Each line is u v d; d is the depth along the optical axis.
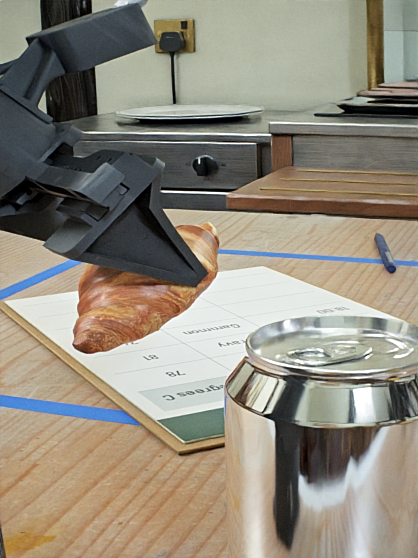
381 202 1.095
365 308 0.678
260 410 0.268
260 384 0.271
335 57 1.965
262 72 2.027
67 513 0.407
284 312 0.674
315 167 1.347
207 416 0.499
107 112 2.174
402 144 1.310
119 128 1.719
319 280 0.771
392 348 0.287
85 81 2.153
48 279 0.793
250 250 0.877
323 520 0.269
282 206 1.135
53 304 0.706
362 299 0.716
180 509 0.410
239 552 0.294
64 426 0.500
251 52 2.018
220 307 0.689
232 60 2.038
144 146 1.664
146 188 0.423
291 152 1.366
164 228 0.439
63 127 0.441
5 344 0.633
